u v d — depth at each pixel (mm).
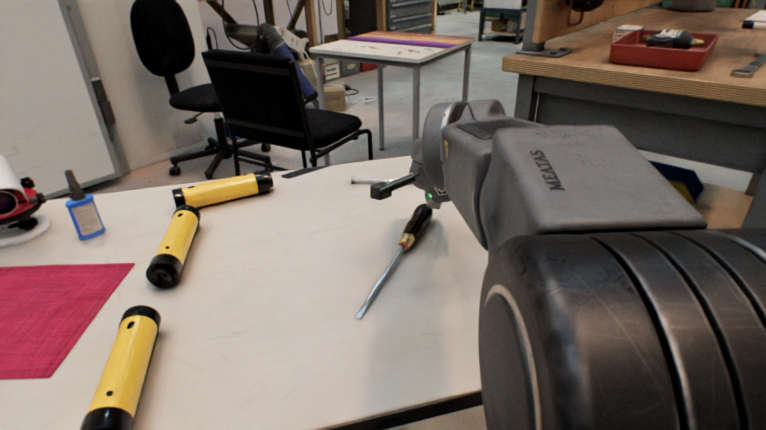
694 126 925
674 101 900
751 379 107
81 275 633
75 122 2362
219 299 583
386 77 4759
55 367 490
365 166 938
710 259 129
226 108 1855
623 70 910
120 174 2609
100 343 521
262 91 1690
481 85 4388
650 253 132
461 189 298
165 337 527
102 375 436
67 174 672
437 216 754
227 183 798
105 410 396
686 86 849
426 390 455
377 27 5007
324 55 2235
